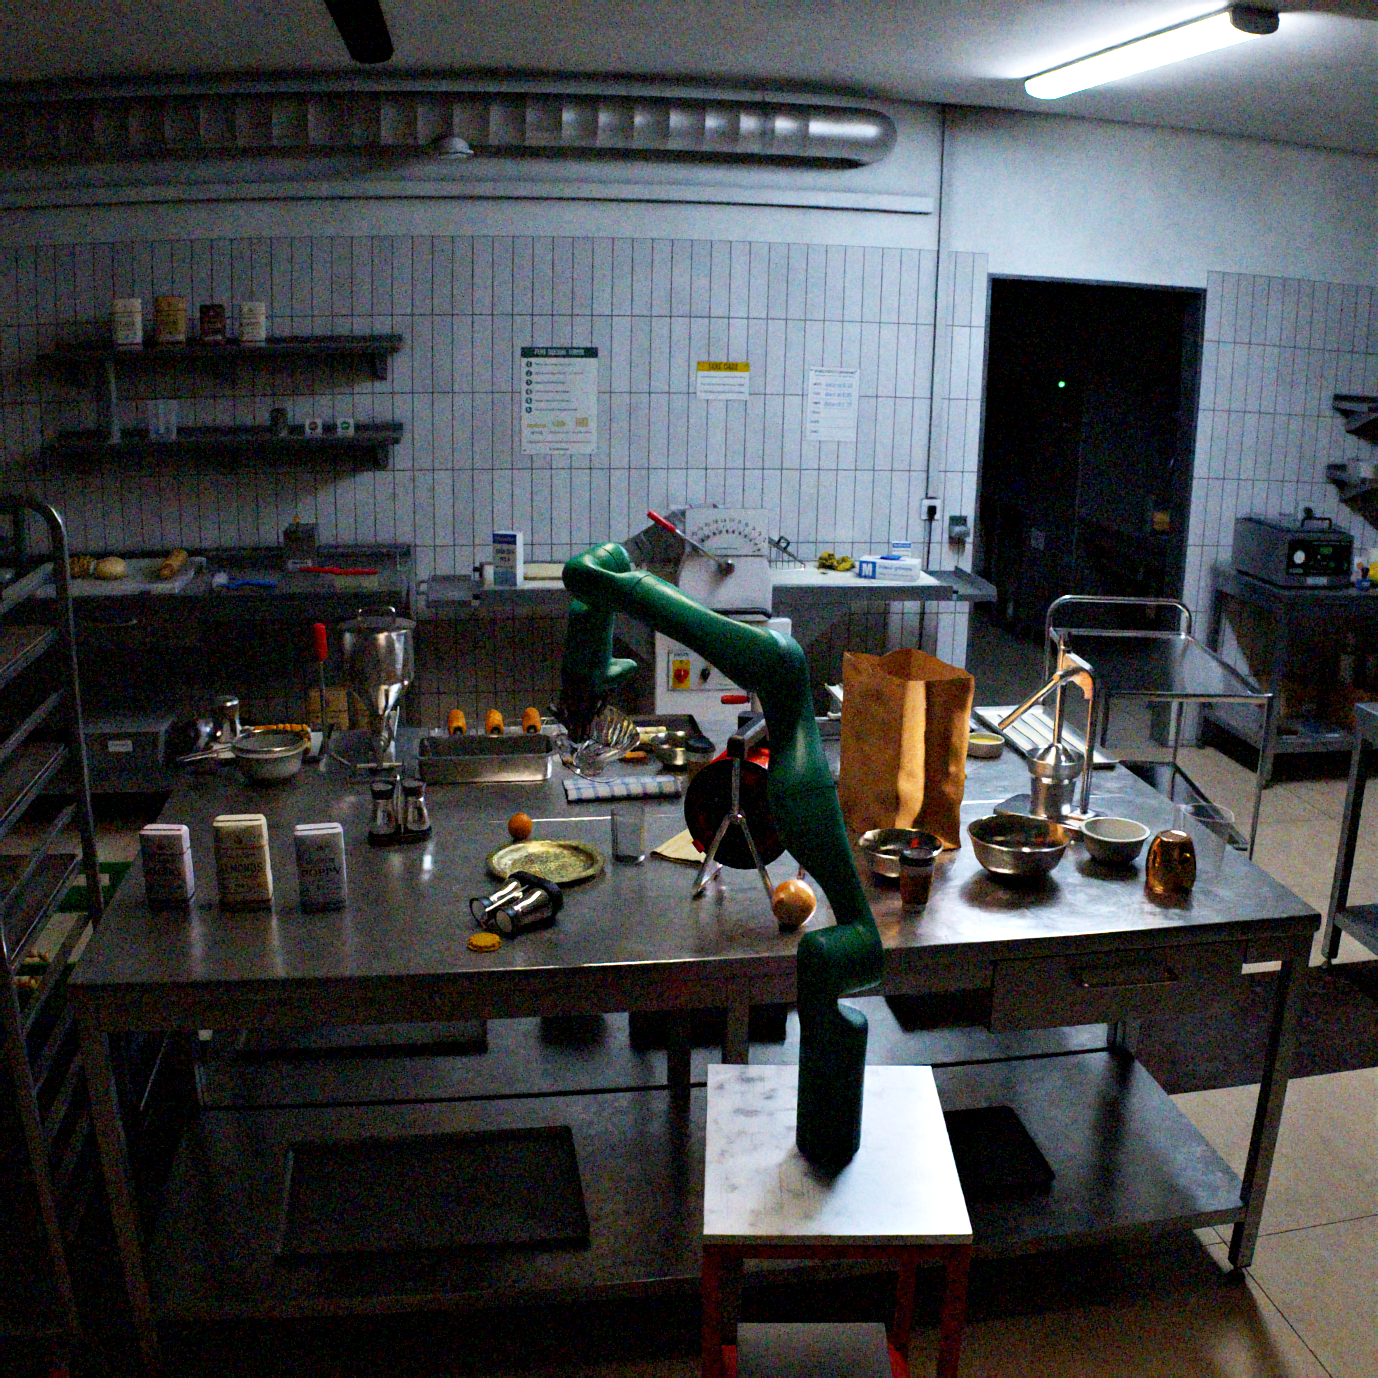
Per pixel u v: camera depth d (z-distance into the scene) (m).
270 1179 2.777
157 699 5.623
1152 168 5.861
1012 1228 2.735
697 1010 3.472
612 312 5.588
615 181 5.448
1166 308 8.067
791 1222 1.824
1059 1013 2.566
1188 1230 3.048
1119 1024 3.414
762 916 2.558
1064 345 9.448
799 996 1.945
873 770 2.888
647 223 5.519
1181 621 6.467
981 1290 2.849
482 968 2.313
